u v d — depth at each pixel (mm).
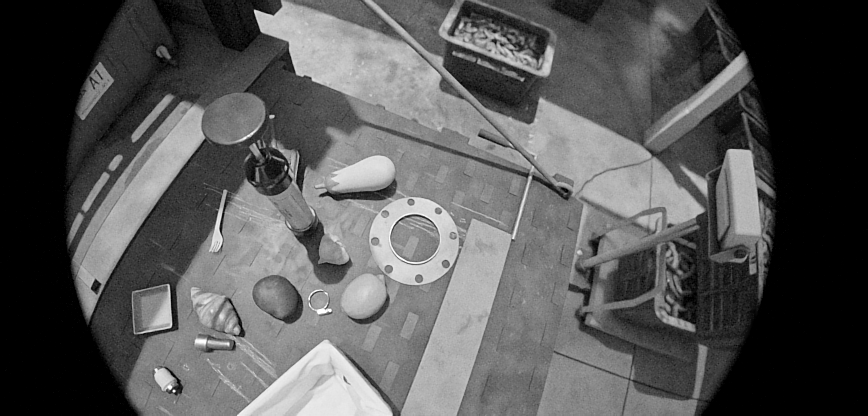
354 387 439
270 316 584
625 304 1078
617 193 1697
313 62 1794
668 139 1734
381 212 697
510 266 685
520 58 1668
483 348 610
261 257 626
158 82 762
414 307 626
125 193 635
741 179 658
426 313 624
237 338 559
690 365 1352
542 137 1782
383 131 782
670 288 1135
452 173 760
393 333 602
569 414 1220
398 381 568
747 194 633
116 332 521
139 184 648
